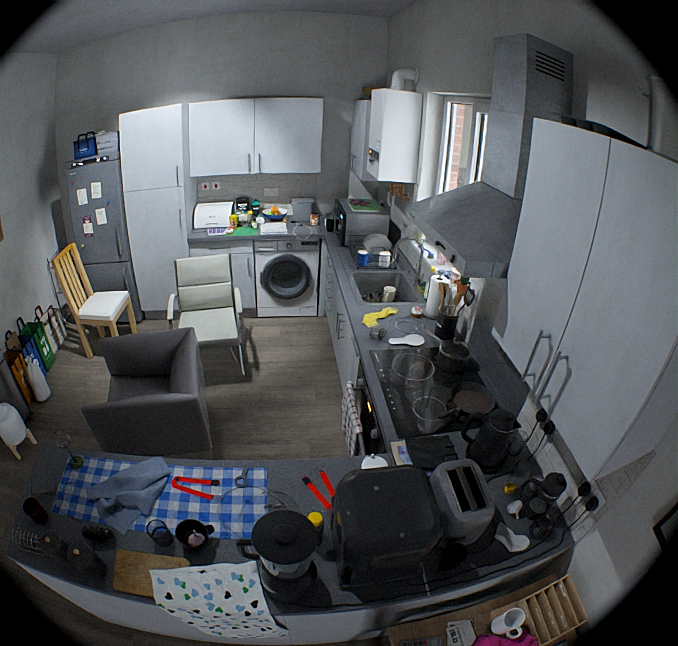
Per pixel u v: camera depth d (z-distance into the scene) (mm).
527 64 898
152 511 1086
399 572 878
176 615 811
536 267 933
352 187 3802
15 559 717
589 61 791
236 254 3441
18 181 2469
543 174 845
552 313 868
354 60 3083
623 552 685
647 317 527
